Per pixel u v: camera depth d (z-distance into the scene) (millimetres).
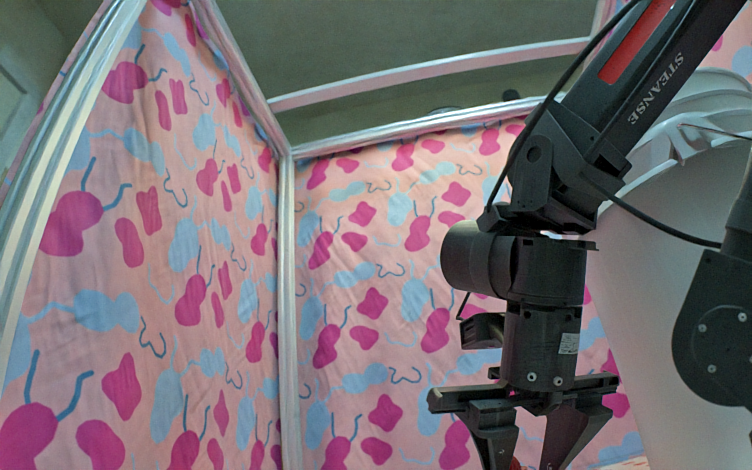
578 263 262
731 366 146
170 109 585
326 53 1686
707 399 157
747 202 164
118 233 422
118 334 387
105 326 372
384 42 1672
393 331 820
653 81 231
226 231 737
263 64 1686
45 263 332
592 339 732
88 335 351
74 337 338
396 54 1733
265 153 1001
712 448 250
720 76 337
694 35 214
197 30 715
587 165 240
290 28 1555
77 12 1291
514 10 1578
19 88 1134
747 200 164
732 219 170
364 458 716
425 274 885
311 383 808
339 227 975
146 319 453
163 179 548
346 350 822
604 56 252
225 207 747
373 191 1007
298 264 960
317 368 814
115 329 384
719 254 169
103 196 417
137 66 515
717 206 288
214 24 718
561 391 257
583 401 281
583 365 722
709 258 173
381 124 1885
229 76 842
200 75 708
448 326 815
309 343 853
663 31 217
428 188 987
